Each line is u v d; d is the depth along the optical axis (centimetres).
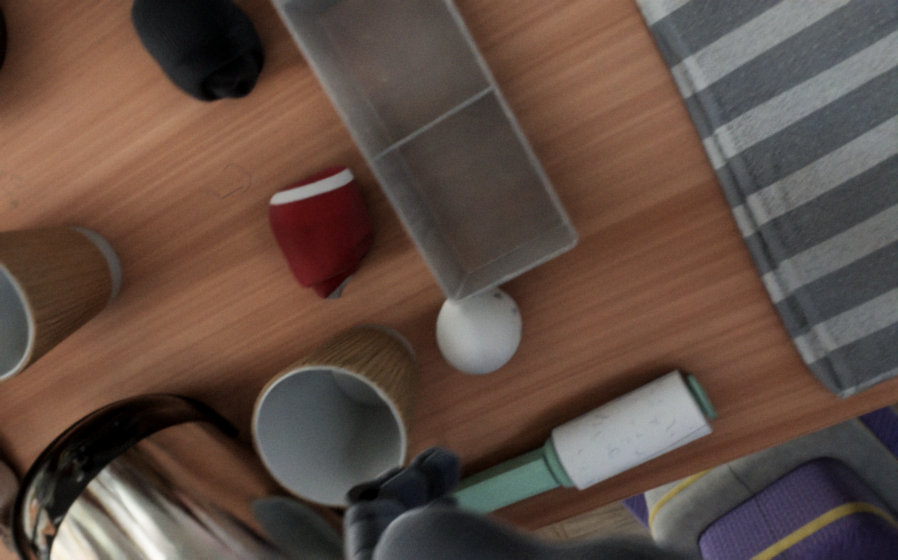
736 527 68.5
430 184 45.7
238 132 46.9
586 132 42.9
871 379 43.8
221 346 52.3
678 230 43.7
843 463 67.7
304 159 46.7
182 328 52.4
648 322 45.9
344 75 44.5
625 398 45.2
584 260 45.4
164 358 53.5
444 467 23.0
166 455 42.0
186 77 41.1
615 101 42.1
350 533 19.0
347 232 42.2
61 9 46.5
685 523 72.3
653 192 43.3
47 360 55.6
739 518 69.1
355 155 46.0
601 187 43.8
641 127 42.3
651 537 138.9
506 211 45.3
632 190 43.5
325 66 44.5
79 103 48.3
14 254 41.9
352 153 46.0
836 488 62.8
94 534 39.0
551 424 49.4
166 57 40.5
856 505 59.6
